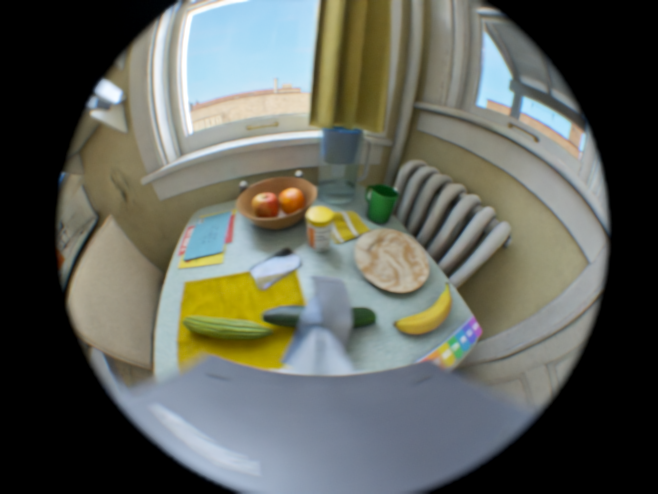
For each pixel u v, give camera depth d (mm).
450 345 182
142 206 346
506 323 268
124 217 301
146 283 292
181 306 212
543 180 140
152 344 362
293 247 369
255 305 254
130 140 174
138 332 169
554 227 130
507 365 199
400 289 283
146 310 247
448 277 557
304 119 521
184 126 338
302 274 317
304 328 211
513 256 275
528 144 144
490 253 251
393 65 345
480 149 312
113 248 165
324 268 332
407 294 291
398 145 566
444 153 466
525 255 232
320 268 331
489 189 334
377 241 390
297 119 512
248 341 202
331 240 395
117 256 179
